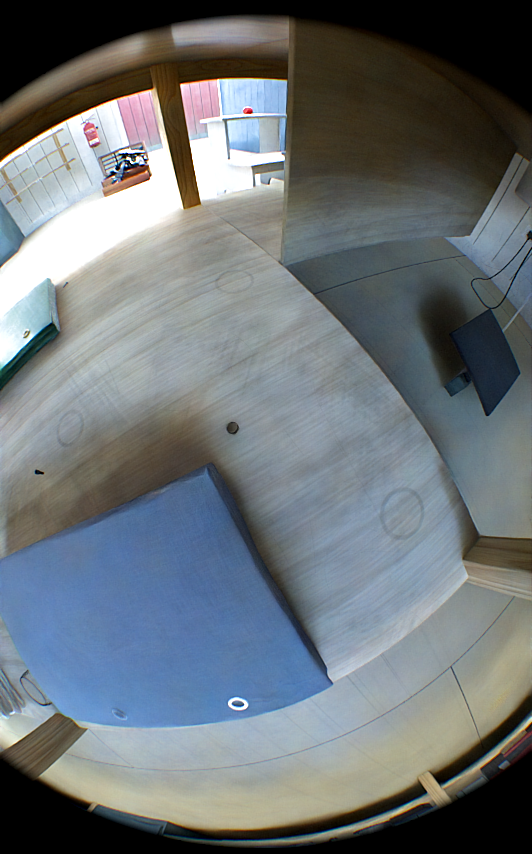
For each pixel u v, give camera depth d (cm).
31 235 115.0
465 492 51.5
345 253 76.9
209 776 22.3
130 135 138.6
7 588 20.8
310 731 32.4
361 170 28.9
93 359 42.8
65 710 13.9
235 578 23.8
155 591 22.8
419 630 41.5
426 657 38.4
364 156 25.4
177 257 51.2
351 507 34.4
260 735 32.3
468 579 29.8
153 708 16.9
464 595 43.1
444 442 55.6
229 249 51.4
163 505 25.8
